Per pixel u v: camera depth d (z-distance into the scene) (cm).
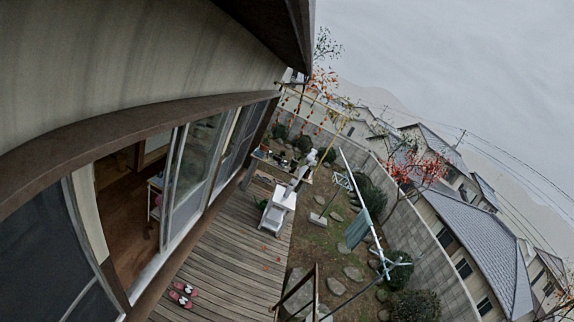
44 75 19.6
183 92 96.7
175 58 75.4
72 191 45.4
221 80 135.2
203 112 94.4
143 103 69.9
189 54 83.6
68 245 45.4
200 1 66.4
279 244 287.4
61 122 32.3
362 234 172.8
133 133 50.8
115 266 136.6
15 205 10.5
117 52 43.6
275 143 785.7
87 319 50.3
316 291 127.2
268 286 213.8
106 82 45.4
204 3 69.6
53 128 29.6
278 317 208.7
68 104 33.0
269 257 256.5
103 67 41.1
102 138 40.8
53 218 36.3
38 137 23.4
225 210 298.9
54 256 34.7
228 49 118.8
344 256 373.2
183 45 75.4
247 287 200.6
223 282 193.2
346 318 238.9
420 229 396.6
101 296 71.4
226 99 137.7
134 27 44.3
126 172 251.2
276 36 113.3
